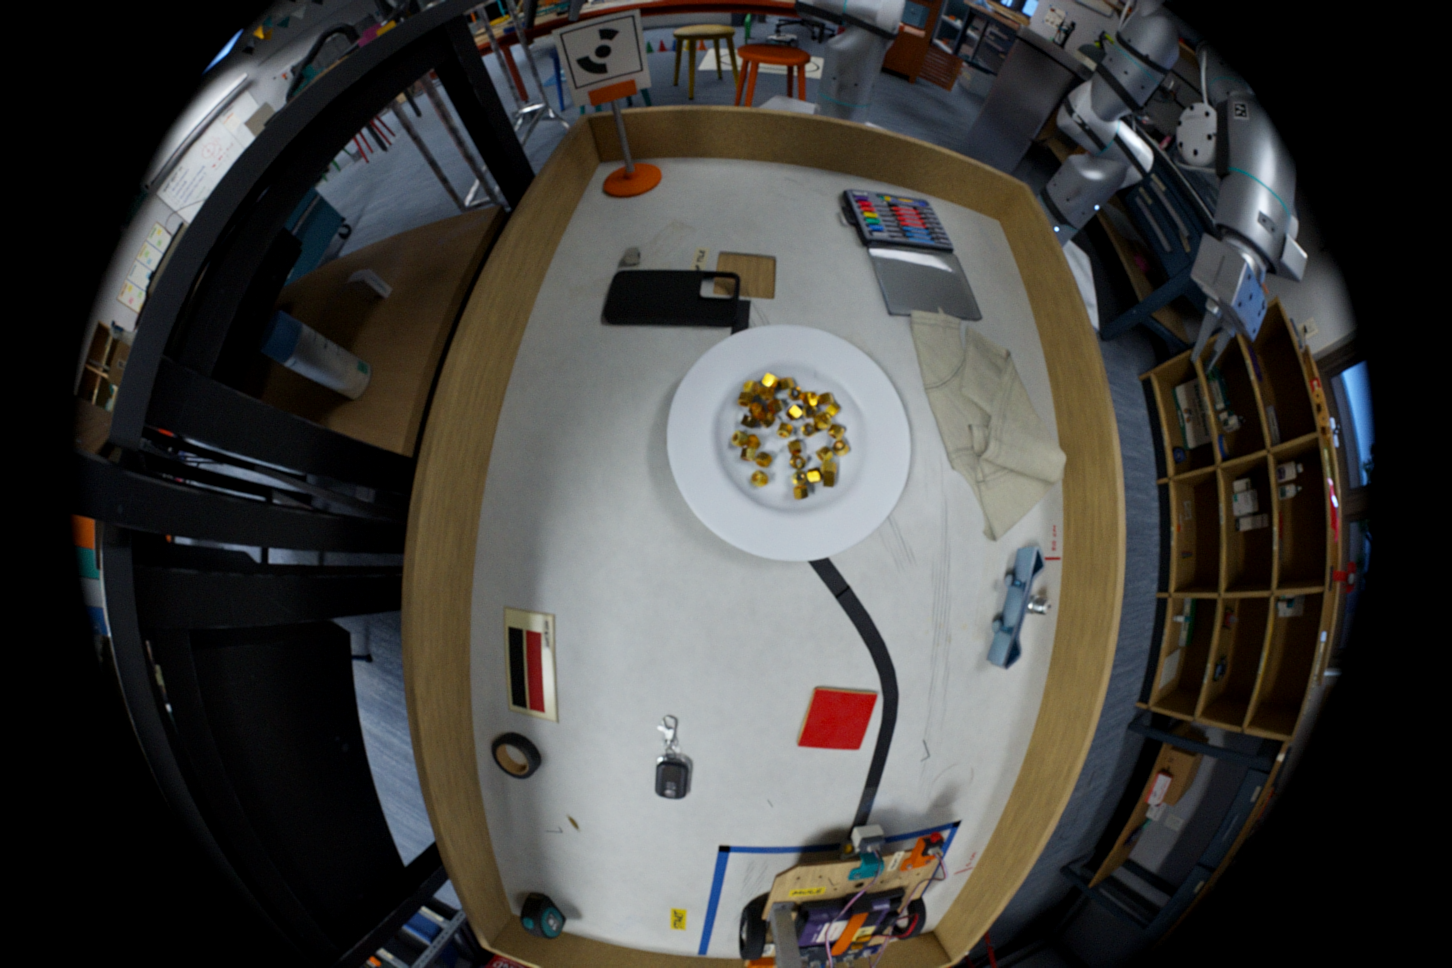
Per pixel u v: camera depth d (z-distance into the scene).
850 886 0.216
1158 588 0.781
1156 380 0.869
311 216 0.827
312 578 0.209
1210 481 0.652
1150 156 0.181
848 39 0.363
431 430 0.276
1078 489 0.326
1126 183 0.277
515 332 0.380
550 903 0.235
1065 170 0.377
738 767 0.304
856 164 0.433
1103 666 0.226
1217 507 0.611
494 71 1.641
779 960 0.130
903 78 1.435
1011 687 0.310
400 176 1.277
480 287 0.306
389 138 1.505
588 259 0.419
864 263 0.416
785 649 0.330
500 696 0.317
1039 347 0.396
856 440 0.352
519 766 0.295
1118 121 0.185
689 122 0.394
